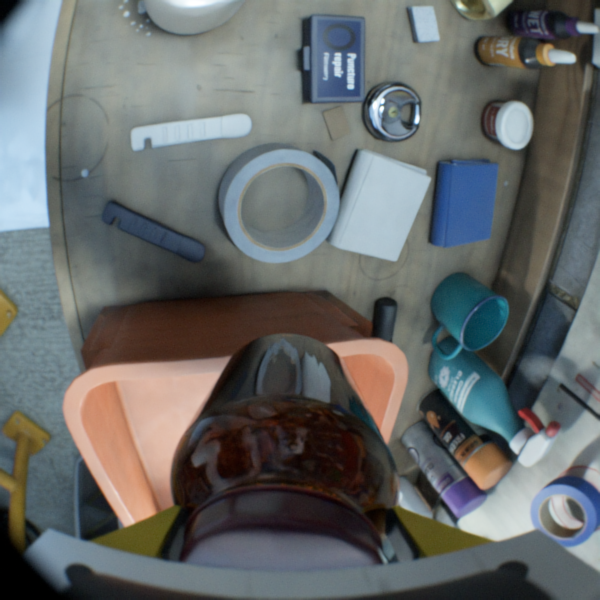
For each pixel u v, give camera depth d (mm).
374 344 337
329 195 372
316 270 457
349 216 418
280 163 338
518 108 412
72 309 352
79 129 281
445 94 416
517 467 517
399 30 359
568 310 484
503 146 484
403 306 537
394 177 417
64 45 232
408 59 379
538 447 417
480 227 500
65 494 1505
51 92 249
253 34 310
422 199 445
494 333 532
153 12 217
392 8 343
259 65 327
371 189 412
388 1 337
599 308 398
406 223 450
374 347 339
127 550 66
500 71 428
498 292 586
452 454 574
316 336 353
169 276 388
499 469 497
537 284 511
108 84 275
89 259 340
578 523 387
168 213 359
